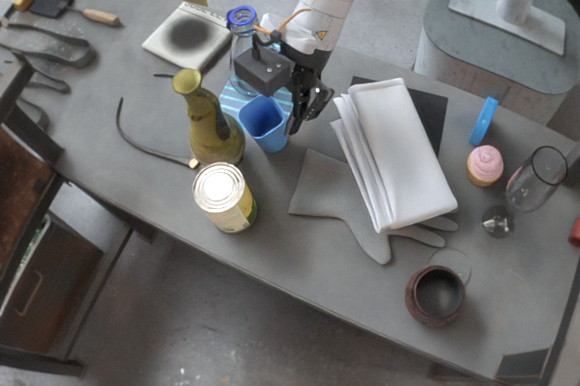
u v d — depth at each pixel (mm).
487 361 619
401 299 667
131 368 1155
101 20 922
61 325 1174
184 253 1267
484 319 643
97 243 1300
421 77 808
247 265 706
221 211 632
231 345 1163
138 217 752
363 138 706
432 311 646
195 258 1259
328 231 716
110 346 1181
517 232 687
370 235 696
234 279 1228
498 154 682
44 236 978
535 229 686
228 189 647
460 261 680
